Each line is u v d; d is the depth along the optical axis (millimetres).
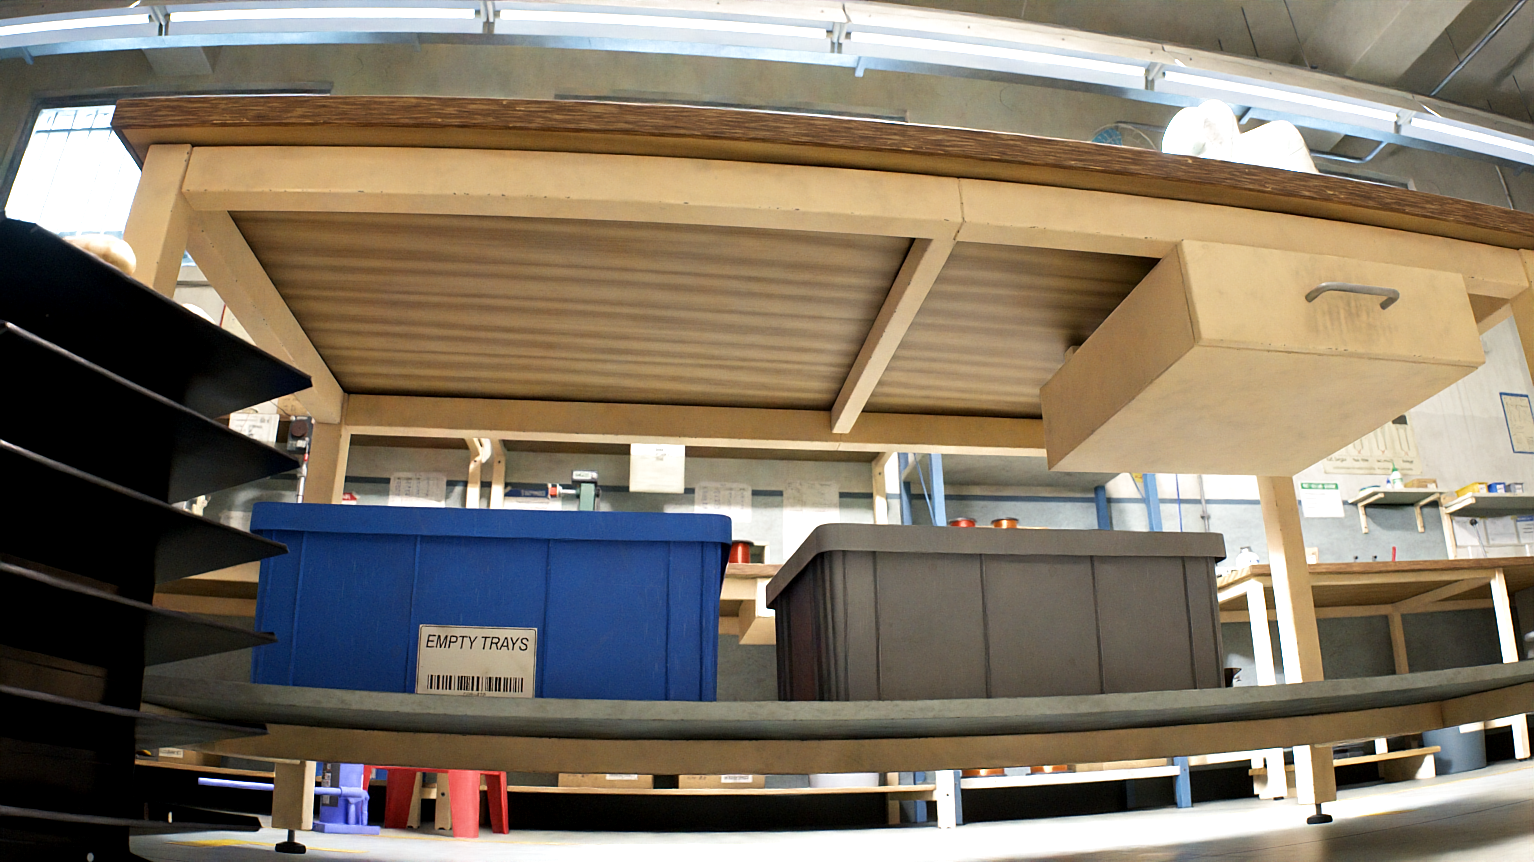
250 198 948
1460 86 4657
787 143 992
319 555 997
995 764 1173
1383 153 4866
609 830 2925
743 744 1145
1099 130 4594
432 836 2136
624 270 1232
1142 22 4425
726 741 1144
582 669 988
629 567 1027
